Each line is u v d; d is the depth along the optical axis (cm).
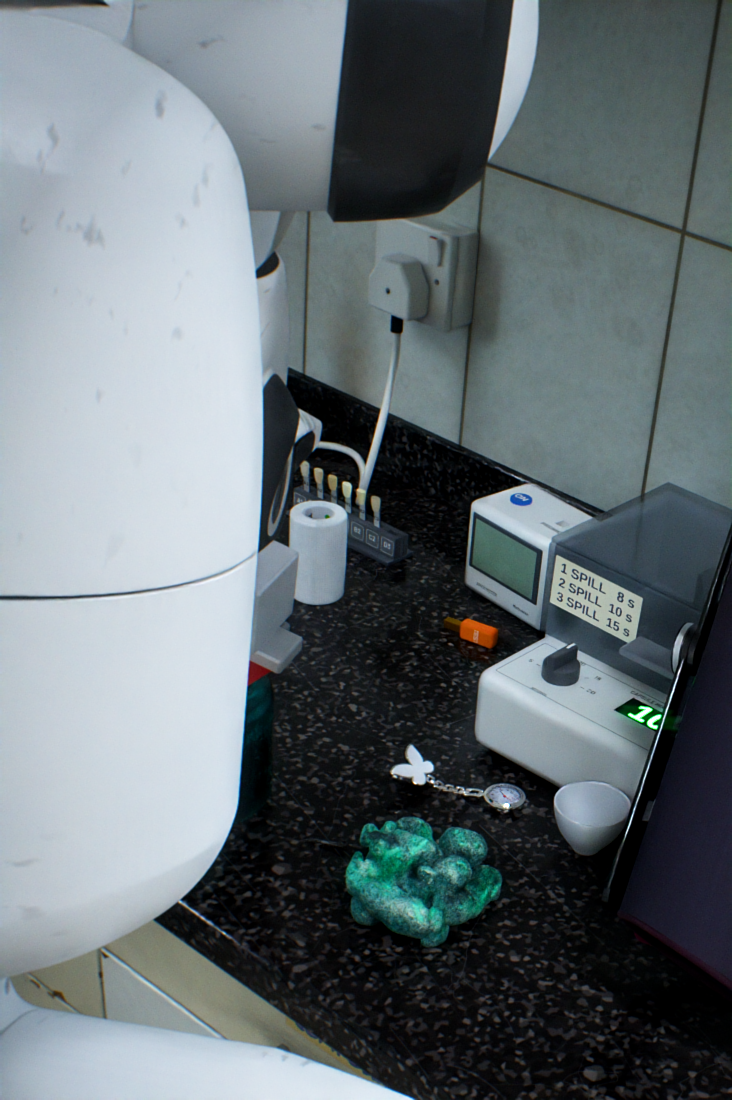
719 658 89.8
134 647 31.7
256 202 39.1
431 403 141.6
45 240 28.4
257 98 35.7
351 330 144.0
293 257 144.8
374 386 145.1
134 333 29.8
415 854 95.1
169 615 32.2
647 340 124.9
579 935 97.6
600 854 104.6
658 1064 89.4
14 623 30.1
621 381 128.0
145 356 30.0
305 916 95.5
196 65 34.8
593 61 117.9
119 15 33.1
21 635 30.2
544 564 123.8
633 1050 90.0
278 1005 92.4
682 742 89.5
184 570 32.1
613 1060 89.1
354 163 37.4
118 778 32.5
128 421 30.1
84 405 29.4
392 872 94.4
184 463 31.4
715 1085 88.6
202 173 30.7
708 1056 90.4
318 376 149.0
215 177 31.1
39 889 32.3
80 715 31.4
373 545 134.1
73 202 28.5
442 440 141.8
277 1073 40.0
